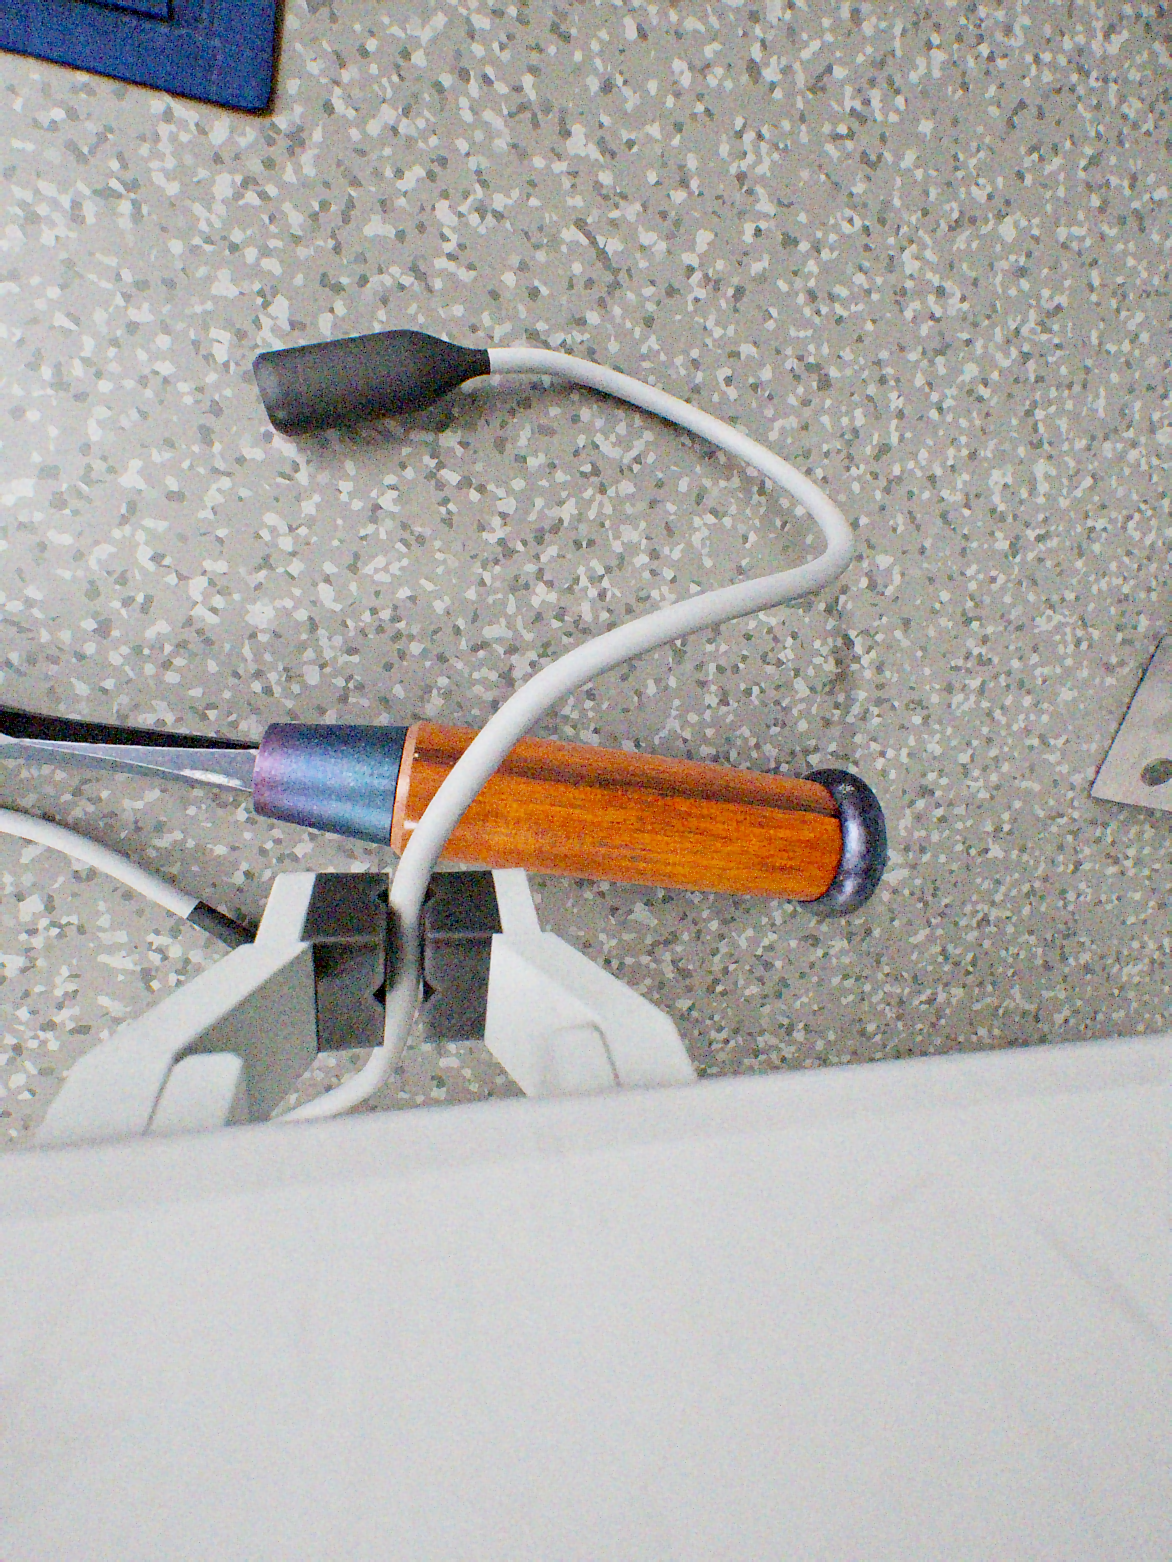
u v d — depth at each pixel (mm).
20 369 126
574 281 144
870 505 165
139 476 132
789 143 150
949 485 169
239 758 126
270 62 126
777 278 153
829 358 158
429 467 143
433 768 125
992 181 161
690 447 154
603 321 146
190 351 131
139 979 144
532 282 142
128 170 125
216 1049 66
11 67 120
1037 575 178
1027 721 183
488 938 83
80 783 137
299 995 78
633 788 133
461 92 135
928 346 163
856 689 171
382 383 127
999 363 167
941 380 165
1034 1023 197
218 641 139
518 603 150
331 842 149
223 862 145
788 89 148
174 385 131
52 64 121
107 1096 56
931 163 157
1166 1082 60
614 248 145
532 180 140
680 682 161
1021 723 183
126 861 135
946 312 163
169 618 136
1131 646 187
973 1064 61
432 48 133
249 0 124
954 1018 191
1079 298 170
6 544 129
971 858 185
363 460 140
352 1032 85
